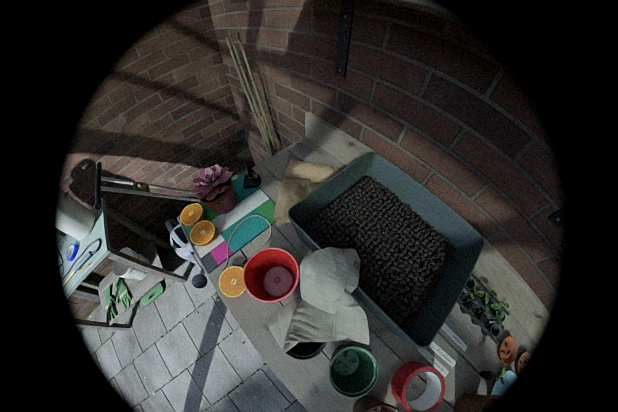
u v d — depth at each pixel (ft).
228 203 1.482
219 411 2.663
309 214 1.390
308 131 1.992
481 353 1.020
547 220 0.683
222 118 3.269
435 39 0.652
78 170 1.758
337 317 1.004
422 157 1.232
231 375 3.051
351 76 1.219
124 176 2.522
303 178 1.784
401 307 1.068
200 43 1.985
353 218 1.390
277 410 2.763
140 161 2.610
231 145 3.884
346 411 0.914
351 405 0.932
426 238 1.320
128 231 3.218
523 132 0.601
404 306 1.058
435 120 0.985
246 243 1.453
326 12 0.931
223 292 1.181
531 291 0.921
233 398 2.827
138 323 3.360
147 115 2.215
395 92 1.064
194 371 3.017
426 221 1.351
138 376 2.756
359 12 0.802
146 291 3.108
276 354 1.091
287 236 1.500
